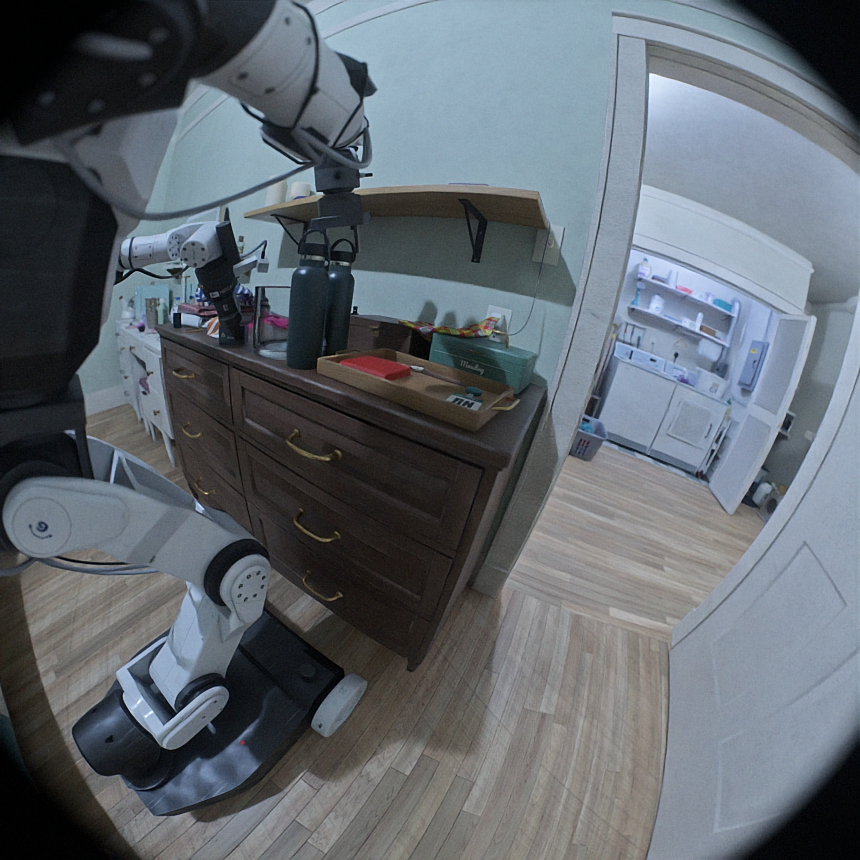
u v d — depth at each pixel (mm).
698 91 504
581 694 709
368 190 603
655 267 2672
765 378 1709
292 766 425
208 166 1110
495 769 493
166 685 321
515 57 430
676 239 1812
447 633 922
